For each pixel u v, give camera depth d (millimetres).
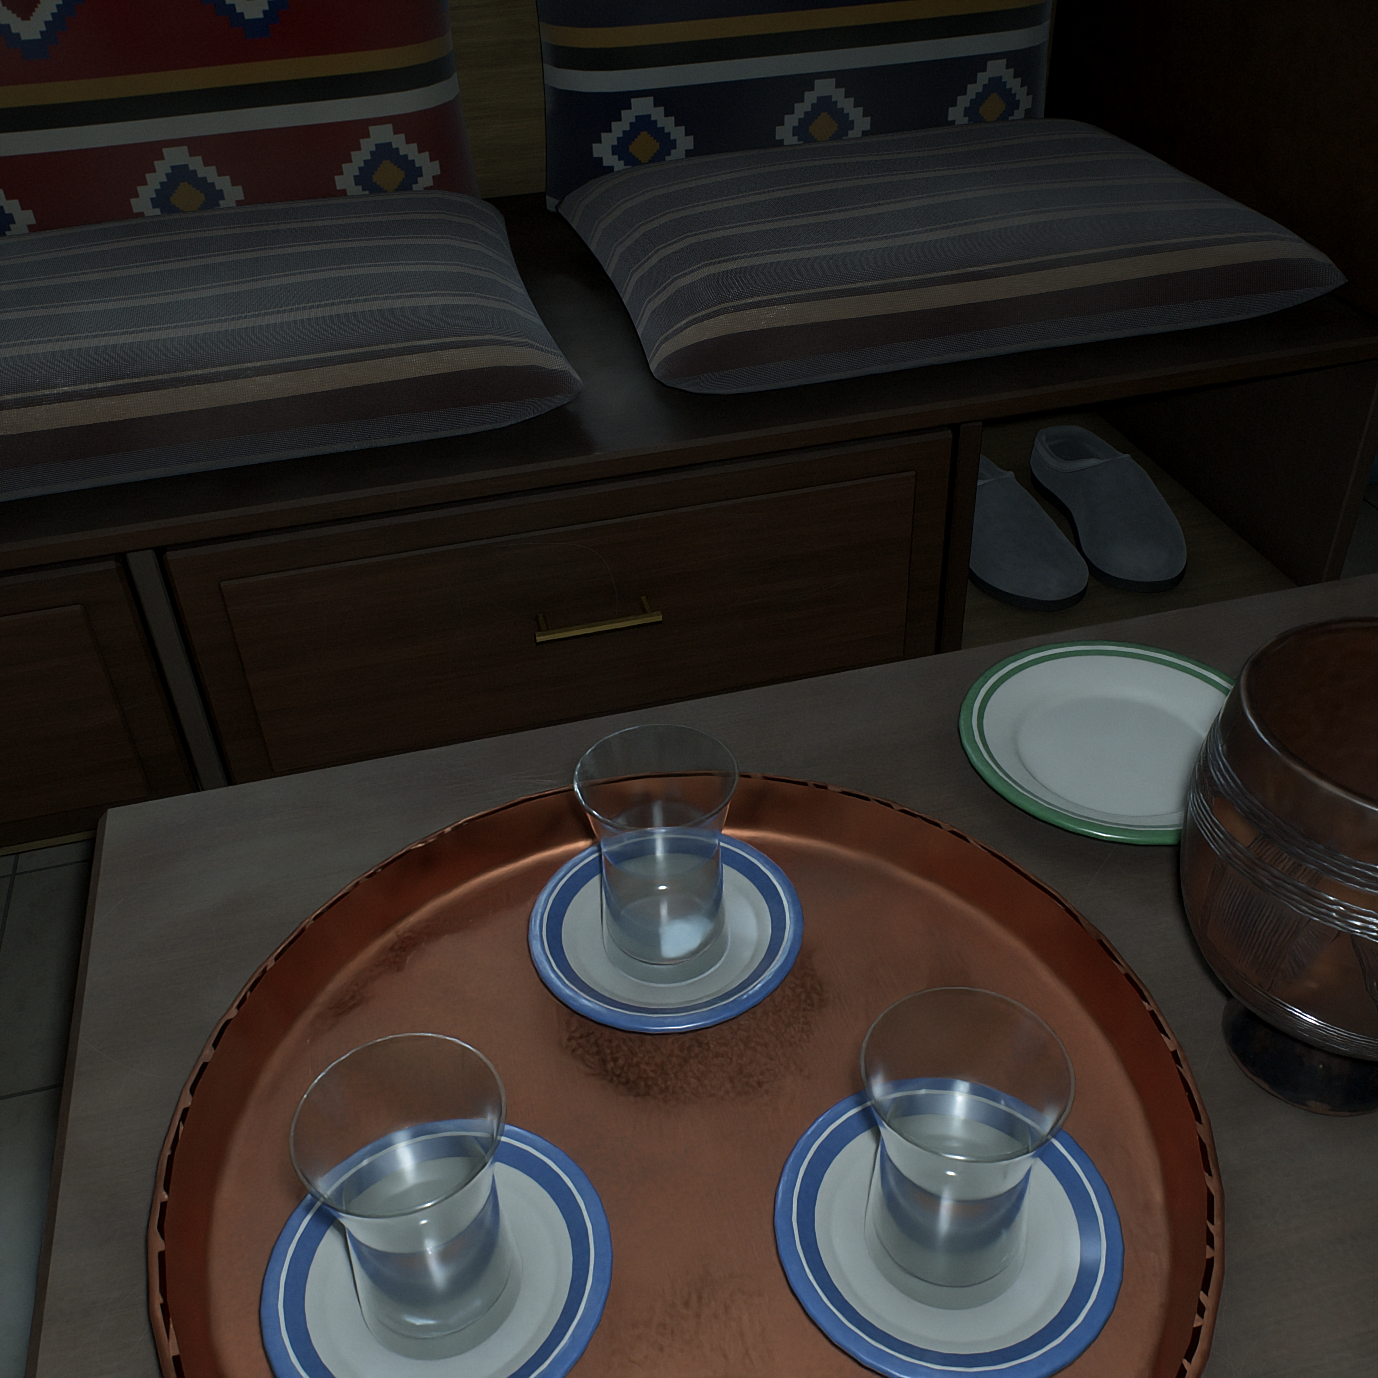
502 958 569
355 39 1281
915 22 1397
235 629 1027
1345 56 1143
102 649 1013
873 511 1111
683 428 1057
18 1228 926
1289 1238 458
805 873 602
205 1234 469
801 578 1132
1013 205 1150
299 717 1086
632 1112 506
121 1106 518
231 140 1301
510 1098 513
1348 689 488
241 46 1260
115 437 961
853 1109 480
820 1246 444
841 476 1089
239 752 1096
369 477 1011
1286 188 1244
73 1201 486
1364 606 753
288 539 1001
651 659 1141
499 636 1090
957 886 583
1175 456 1499
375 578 1032
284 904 600
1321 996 426
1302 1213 465
